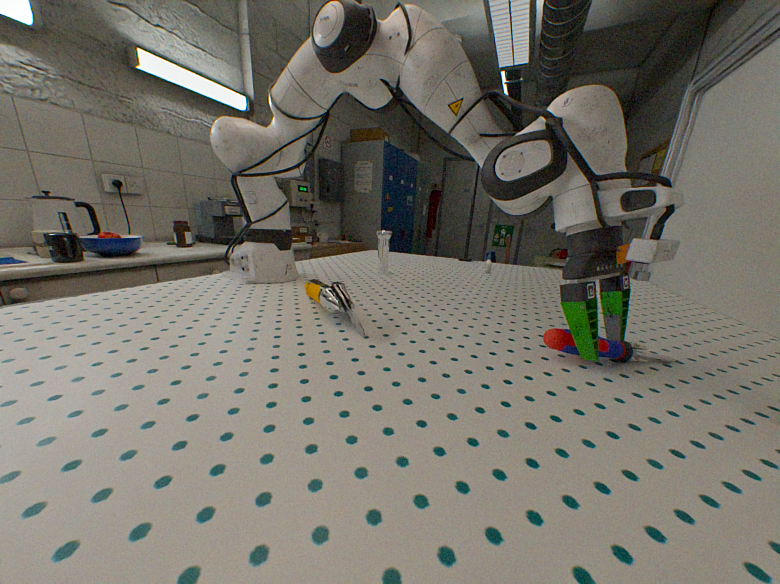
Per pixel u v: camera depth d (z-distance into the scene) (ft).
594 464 0.707
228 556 0.477
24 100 3.540
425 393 0.969
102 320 1.432
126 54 4.368
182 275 4.007
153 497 0.567
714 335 1.688
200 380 0.972
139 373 0.992
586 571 0.481
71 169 4.032
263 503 0.569
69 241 2.974
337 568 0.469
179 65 5.033
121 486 0.585
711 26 5.992
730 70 2.550
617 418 0.887
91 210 3.998
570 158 1.141
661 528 0.557
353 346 1.295
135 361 1.068
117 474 0.611
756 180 2.071
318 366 1.106
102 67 4.156
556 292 2.617
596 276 1.201
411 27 1.400
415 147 14.670
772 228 1.866
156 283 2.194
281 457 0.681
